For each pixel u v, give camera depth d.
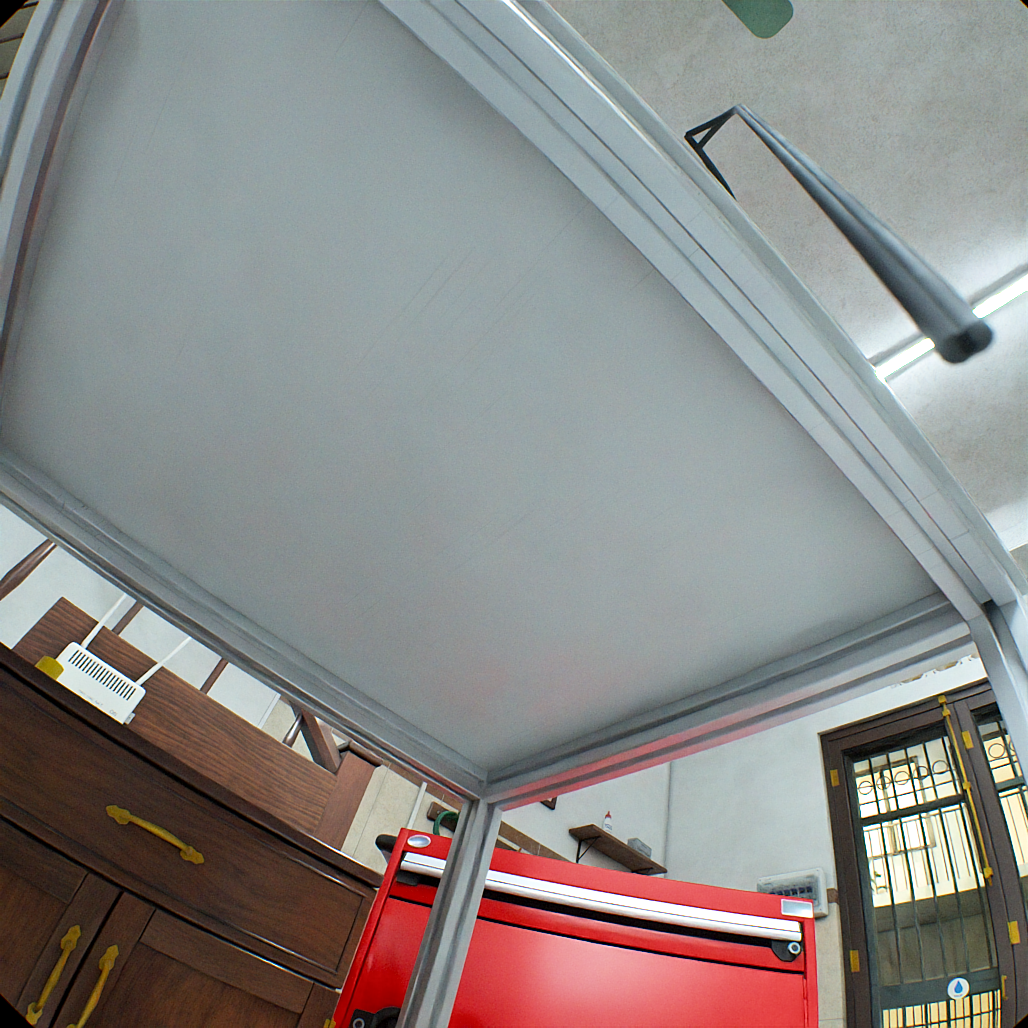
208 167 0.443
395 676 0.833
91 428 0.655
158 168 0.450
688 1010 1.051
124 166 0.453
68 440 0.677
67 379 0.615
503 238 0.436
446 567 0.671
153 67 0.400
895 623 0.564
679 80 2.114
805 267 2.434
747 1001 1.054
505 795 0.889
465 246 0.446
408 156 0.412
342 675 0.862
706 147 2.239
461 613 0.716
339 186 0.435
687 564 0.594
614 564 0.615
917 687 2.977
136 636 2.100
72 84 0.398
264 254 0.481
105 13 0.362
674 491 0.543
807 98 2.054
